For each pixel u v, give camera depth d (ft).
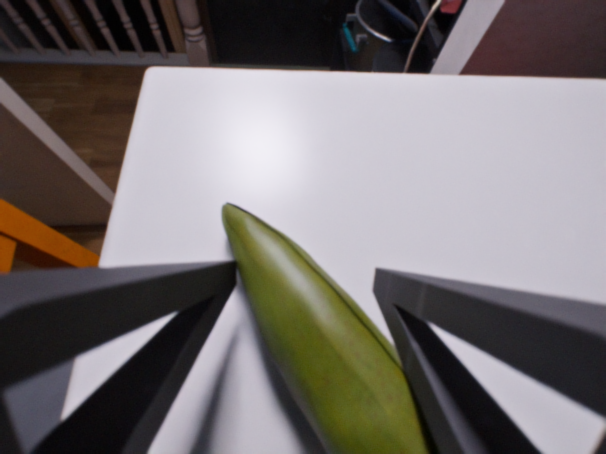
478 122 0.567
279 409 0.332
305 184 0.469
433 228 0.454
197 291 0.245
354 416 0.240
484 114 0.578
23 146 2.132
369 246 0.431
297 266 0.311
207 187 0.451
